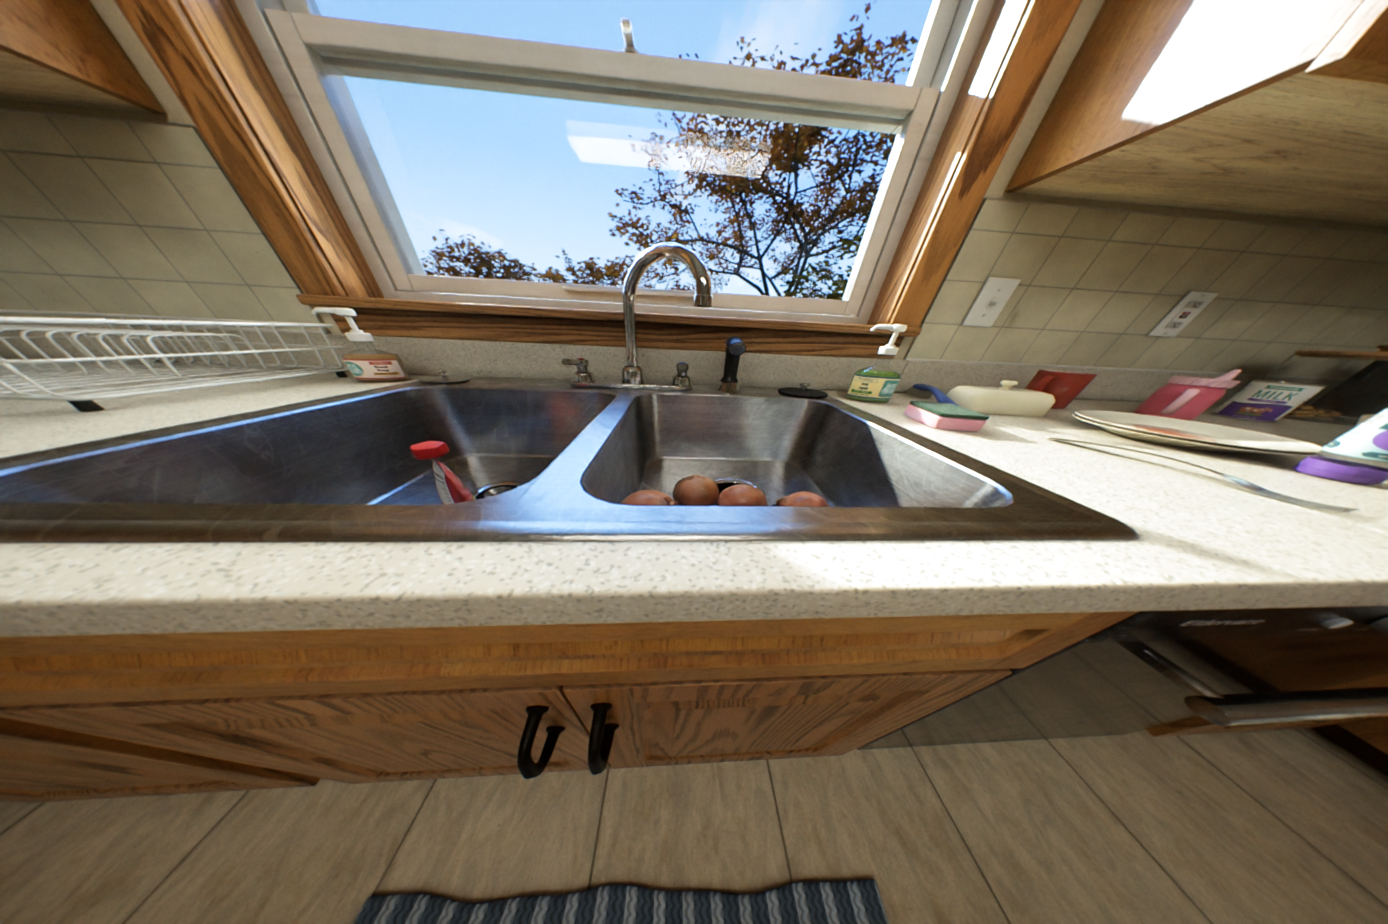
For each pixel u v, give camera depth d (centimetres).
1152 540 19.3
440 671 22.0
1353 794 60.5
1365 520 23.1
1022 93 43.2
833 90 47.8
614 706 28.7
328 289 53.8
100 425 29.2
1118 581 15.7
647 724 36.6
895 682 28.3
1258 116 32.4
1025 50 40.8
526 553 15.6
